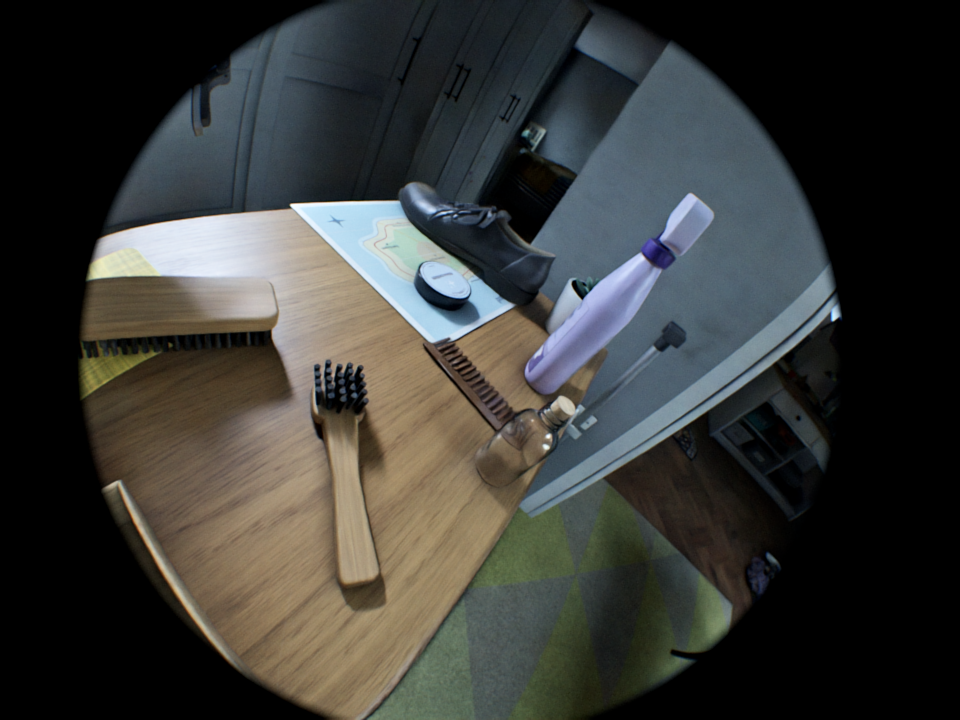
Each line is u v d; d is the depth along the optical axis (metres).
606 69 4.950
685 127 0.440
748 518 2.099
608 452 0.837
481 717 0.773
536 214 4.153
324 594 0.175
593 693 0.928
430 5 1.285
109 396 0.179
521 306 0.523
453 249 0.513
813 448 2.157
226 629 0.140
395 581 0.197
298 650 0.151
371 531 0.211
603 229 0.564
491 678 0.864
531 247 0.506
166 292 0.205
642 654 1.096
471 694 0.812
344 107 1.445
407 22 1.302
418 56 1.478
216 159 1.212
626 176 0.513
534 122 5.945
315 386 0.232
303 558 0.183
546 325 0.508
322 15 1.022
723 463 2.437
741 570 1.692
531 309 0.532
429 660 0.837
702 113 0.418
